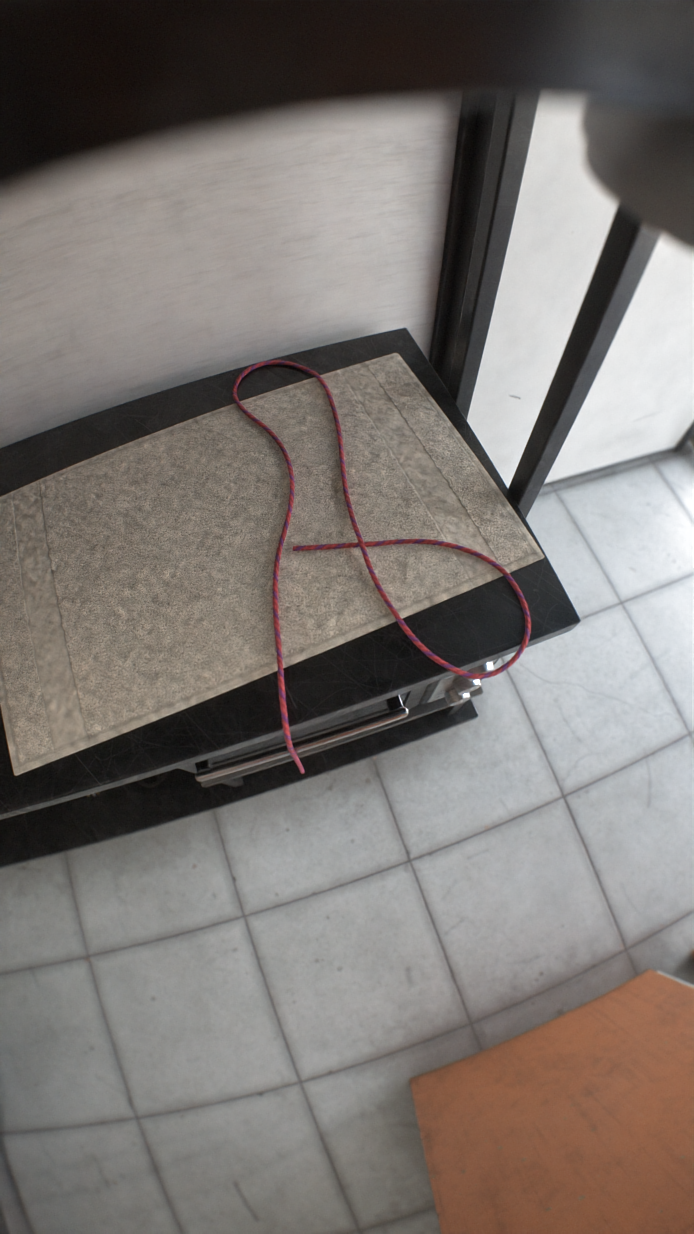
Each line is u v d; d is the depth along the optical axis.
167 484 0.557
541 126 0.439
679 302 0.748
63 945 0.828
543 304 0.685
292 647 0.477
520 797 0.933
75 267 0.470
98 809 0.862
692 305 0.762
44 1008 0.776
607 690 1.011
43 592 0.507
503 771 0.954
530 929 0.834
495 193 0.372
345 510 0.537
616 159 0.124
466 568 0.507
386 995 0.796
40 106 0.052
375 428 0.582
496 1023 0.767
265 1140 0.687
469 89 0.068
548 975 0.798
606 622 1.072
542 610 0.491
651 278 0.684
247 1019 0.781
